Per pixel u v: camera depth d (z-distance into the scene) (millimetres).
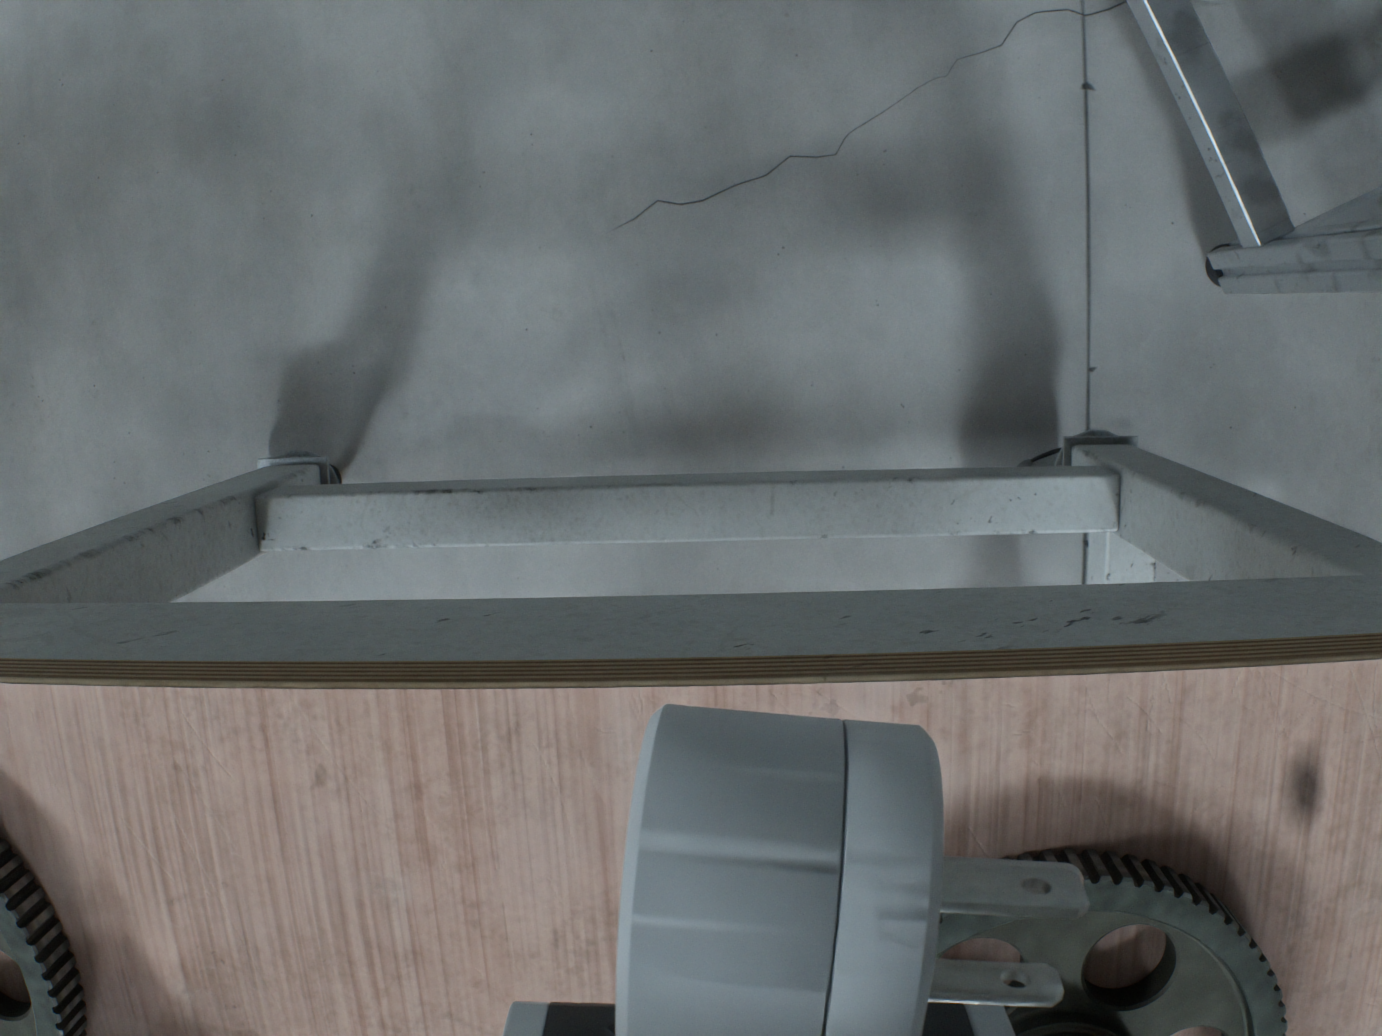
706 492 802
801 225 1030
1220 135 881
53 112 1001
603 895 263
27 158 1009
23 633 310
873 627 307
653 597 345
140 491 1072
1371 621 294
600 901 263
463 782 258
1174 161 1018
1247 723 256
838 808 117
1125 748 257
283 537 806
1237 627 295
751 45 1000
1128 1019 259
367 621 323
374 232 1029
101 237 1025
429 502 802
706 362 1052
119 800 259
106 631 313
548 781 258
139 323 1042
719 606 333
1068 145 1016
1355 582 338
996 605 326
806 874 113
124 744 257
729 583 1090
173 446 1064
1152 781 258
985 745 256
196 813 260
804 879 113
